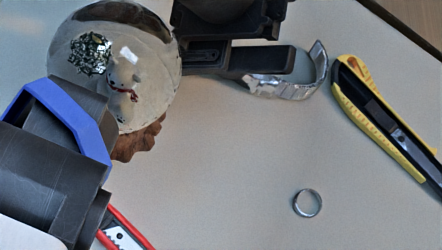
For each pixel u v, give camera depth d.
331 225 0.857
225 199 0.865
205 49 0.817
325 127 0.885
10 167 0.477
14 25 0.916
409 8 1.364
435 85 0.897
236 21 0.783
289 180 0.870
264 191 0.867
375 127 0.873
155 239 0.854
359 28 0.915
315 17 0.918
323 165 0.874
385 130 0.870
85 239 0.482
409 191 0.866
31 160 0.482
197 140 0.882
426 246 0.850
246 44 0.910
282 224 0.858
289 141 0.881
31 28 0.915
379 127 0.874
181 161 0.876
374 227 0.856
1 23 0.917
